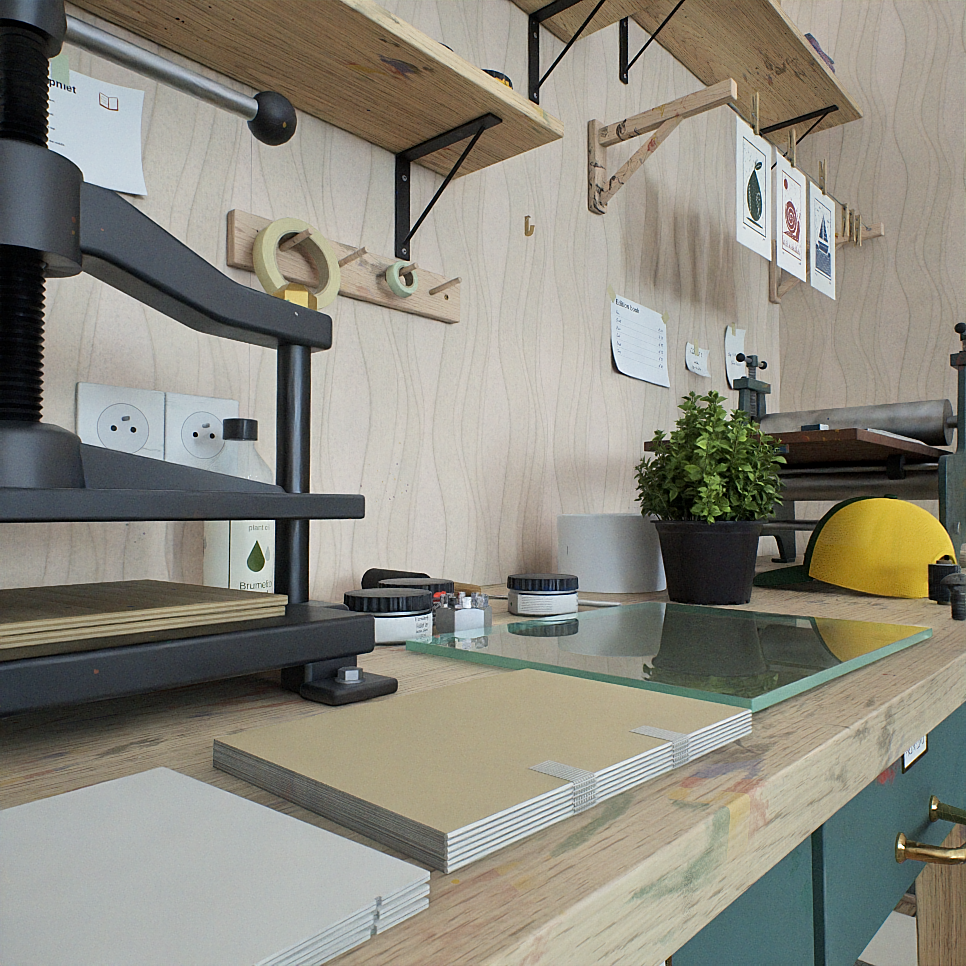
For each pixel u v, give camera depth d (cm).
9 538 70.1
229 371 86.7
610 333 145.6
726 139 185.9
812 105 187.0
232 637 42.5
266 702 45.4
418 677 52.1
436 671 54.1
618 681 47.9
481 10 120.3
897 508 104.0
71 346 74.4
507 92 92.6
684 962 32.7
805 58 167.7
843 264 197.7
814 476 145.9
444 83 88.5
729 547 91.5
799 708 44.2
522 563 124.4
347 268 97.2
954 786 70.5
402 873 22.6
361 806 27.0
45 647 37.8
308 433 60.2
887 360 190.3
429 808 26.1
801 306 204.2
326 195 97.3
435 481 110.2
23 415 45.4
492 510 119.3
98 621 40.9
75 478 45.6
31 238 44.1
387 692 47.1
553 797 27.8
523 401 125.6
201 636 41.3
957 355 129.3
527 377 126.6
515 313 124.7
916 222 187.2
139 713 43.0
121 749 36.6
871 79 194.9
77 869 23.0
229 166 87.4
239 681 50.9
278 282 84.3
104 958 18.4
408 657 59.2
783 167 147.3
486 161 108.1
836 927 46.5
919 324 186.0
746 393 154.1
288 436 59.3
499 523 120.4
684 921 26.6
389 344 104.4
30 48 46.1
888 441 108.7
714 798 30.4
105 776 32.9
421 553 107.8
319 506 47.6
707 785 31.8
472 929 20.9
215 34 79.7
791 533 169.9
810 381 202.1
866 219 194.5
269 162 91.3
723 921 35.5
